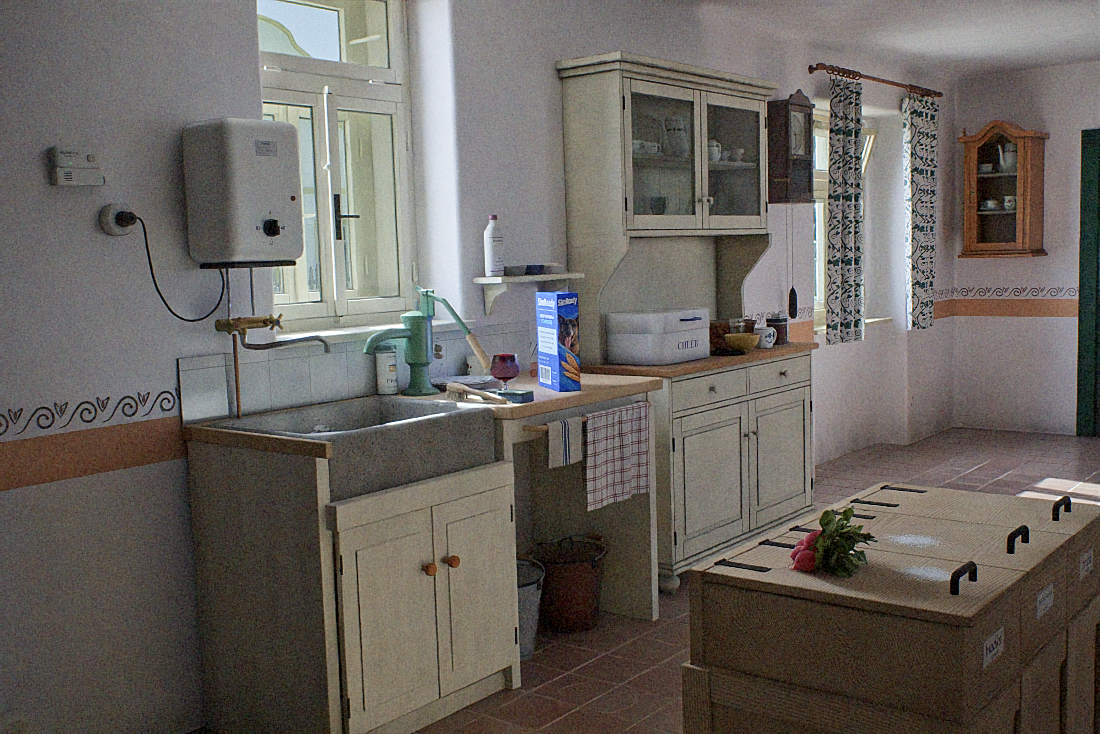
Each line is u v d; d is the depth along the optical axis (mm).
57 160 2800
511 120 4167
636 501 4008
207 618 3157
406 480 3054
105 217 2902
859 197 6233
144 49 3007
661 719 3182
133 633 3052
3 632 2777
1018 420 7687
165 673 3134
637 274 4819
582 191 4373
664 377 4204
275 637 2973
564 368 3610
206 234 3037
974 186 7397
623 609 4092
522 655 3663
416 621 3056
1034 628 2092
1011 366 7679
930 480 6219
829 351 6814
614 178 4275
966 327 7839
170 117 3075
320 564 2827
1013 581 1950
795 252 5978
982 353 7790
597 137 4304
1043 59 7047
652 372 4210
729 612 2045
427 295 3598
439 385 3757
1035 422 7620
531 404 3378
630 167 4296
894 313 7269
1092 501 5606
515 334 4222
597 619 3991
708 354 4563
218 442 3041
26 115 2769
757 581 2005
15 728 2641
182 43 3094
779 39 5735
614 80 4230
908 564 2072
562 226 4428
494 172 4106
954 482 6143
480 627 3260
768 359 4795
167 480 3114
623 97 4235
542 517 4285
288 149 3108
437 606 3124
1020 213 7237
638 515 4008
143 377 3044
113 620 3005
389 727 3073
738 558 2147
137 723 3073
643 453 3811
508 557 3352
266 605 2983
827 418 6831
